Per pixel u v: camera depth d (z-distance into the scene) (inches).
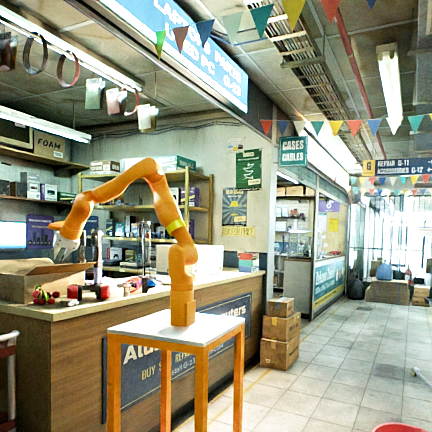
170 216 50.15
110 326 61.63
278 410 88.88
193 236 132.32
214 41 80.78
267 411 88.17
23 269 63.15
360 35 79.06
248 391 99.09
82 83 110.49
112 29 56.56
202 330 47.04
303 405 92.01
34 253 148.33
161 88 112.08
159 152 141.06
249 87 103.09
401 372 117.36
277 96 115.53
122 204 124.86
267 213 122.87
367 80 101.46
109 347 46.14
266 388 101.49
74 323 54.93
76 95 120.59
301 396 97.19
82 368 56.73
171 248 48.30
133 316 66.70
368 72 96.54
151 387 72.02
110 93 87.31
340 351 137.14
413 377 113.40
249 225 125.92
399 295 239.48
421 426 83.59
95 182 156.39
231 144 127.39
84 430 57.75
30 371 53.74
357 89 107.87
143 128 97.97
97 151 155.08
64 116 143.68
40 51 91.52
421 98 92.45
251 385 103.14
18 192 133.59
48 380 52.14
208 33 56.66
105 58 93.84
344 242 267.87
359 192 258.39
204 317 54.35
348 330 168.88
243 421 83.00
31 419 54.11
